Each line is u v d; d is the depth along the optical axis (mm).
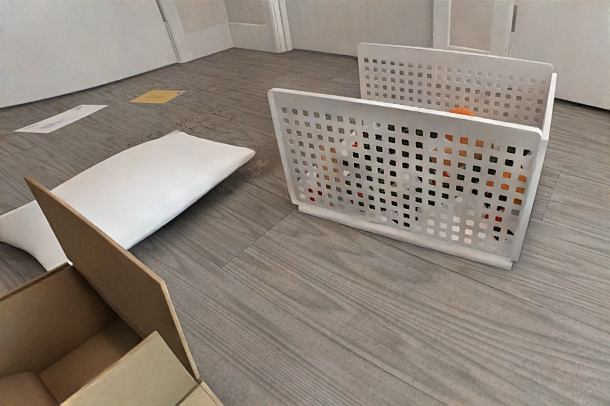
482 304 509
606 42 952
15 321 384
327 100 530
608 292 517
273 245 609
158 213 578
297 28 1588
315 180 640
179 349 281
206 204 703
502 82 704
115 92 1274
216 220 662
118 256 274
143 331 339
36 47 1158
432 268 567
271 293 526
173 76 1410
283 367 431
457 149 493
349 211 652
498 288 532
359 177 646
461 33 1162
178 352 287
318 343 460
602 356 435
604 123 993
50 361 423
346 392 407
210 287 532
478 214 542
